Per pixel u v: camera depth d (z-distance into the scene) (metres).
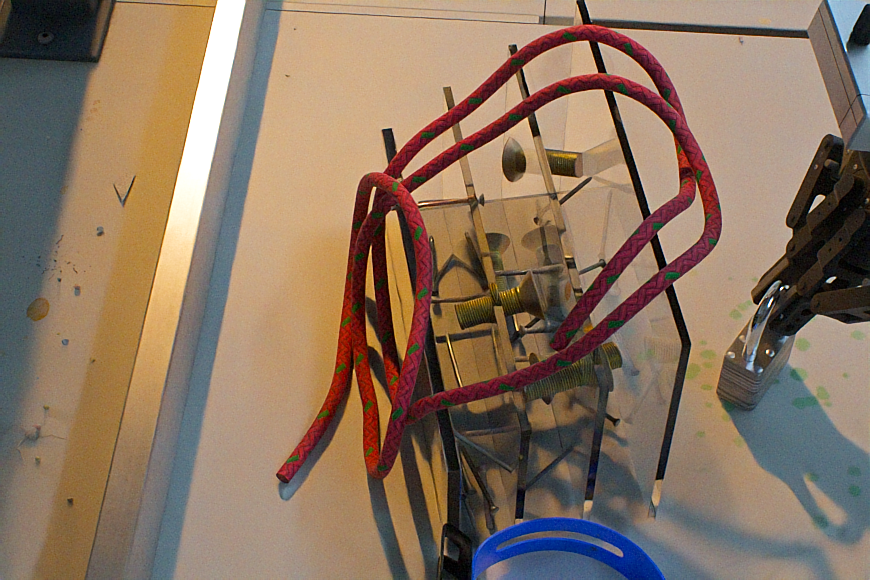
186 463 1.009
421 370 0.983
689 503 0.992
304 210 1.129
